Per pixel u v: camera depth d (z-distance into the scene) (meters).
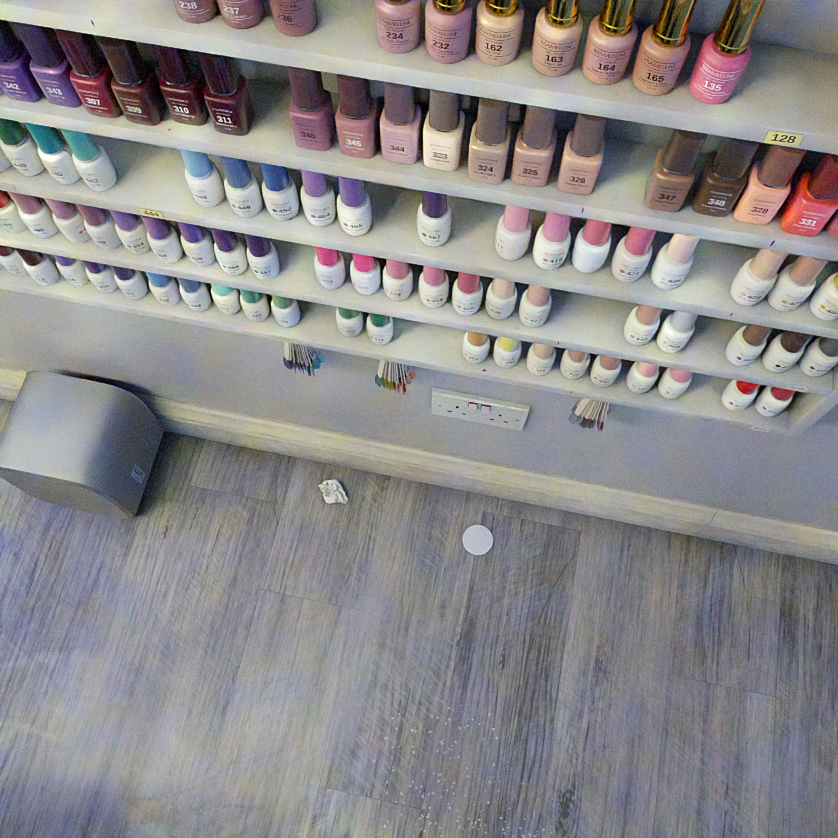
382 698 1.514
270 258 0.879
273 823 1.442
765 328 0.803
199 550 1.612
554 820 1.442
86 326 1.319
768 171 0.612
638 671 1.529
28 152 0.794
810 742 1.484
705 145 0.679
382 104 0.705
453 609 1.570
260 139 0.693
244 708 1.509
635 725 1.496
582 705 1.508
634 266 0.747
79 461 1.422
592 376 0.980
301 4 0.557
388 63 0.573
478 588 1.583
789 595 1.576
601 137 0.616
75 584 1.590
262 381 1.383
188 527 1.628
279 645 1.548
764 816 1.442
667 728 1.494
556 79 0.567
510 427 1.320
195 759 1.479
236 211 0.794
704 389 0.989
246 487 1.656
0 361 1.566
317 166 0.692
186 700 1.514
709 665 1.532
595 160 0.636
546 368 0.974
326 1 0.593
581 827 1.438
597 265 0.766
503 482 1.560
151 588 1.586
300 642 1.550
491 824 1.440
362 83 0.616
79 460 1.422
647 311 0.823
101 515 1.637
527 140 0.632
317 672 1.530
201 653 1.543
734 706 1.506
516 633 1.554
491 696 1.514
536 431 1.337
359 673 1.530
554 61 0.554
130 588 1.586
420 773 1.469
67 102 0.699
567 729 1.494
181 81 0.656
